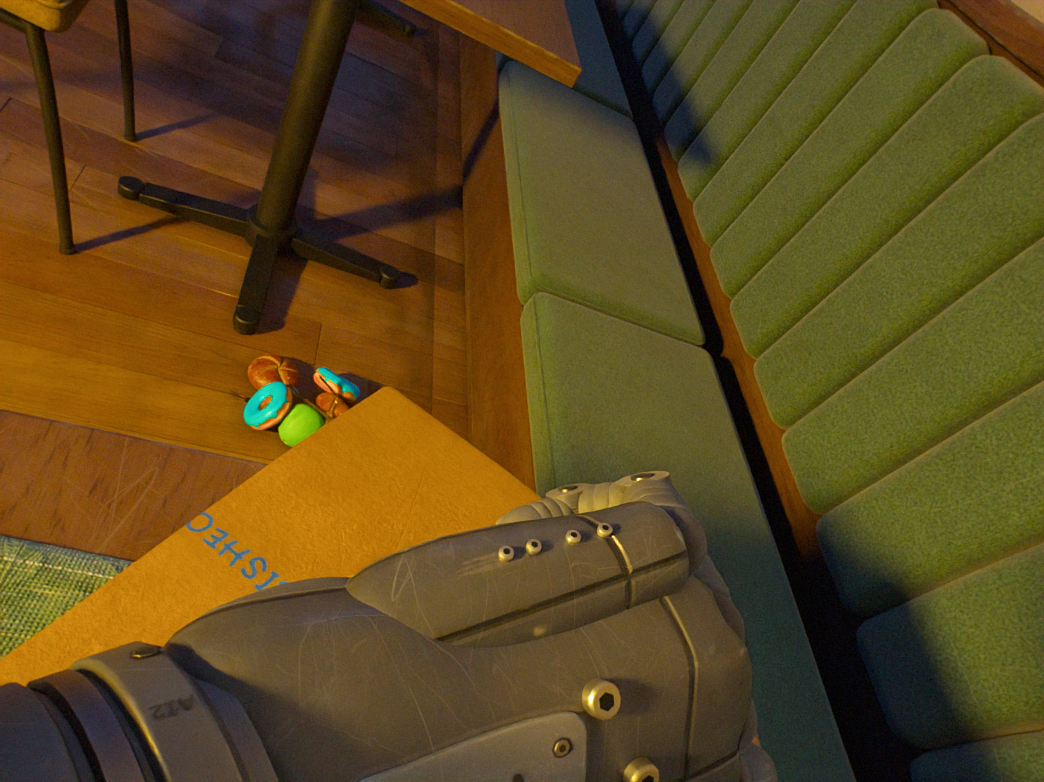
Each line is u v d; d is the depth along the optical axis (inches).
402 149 79.96
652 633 4.76
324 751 3.63
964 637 30.19
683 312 50.55
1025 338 31.12
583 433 37.09
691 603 5.05
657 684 4.64
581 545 4.72
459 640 4.25
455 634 4.24
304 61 47.24
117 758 3.09
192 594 11.78
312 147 52.70
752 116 54.26
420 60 95.98
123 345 47.69
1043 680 27.46
